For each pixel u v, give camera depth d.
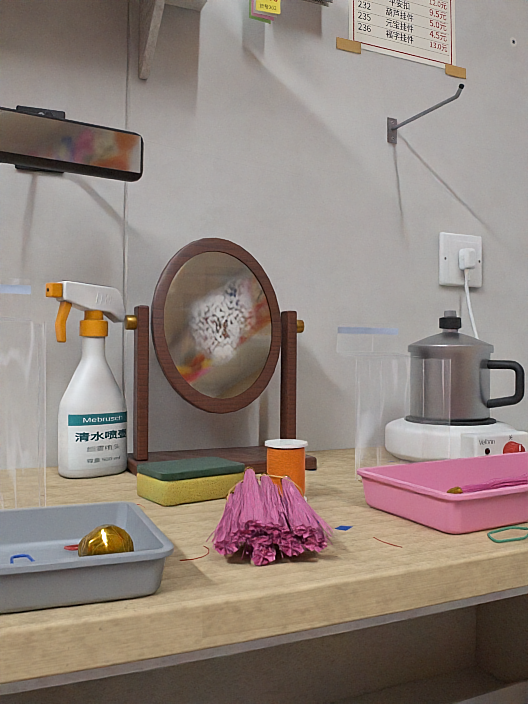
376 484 0.599
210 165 0.909
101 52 0.847
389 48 1.032
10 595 0.352
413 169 1.052
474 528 0.525
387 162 1.031
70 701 0.821
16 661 0.337
